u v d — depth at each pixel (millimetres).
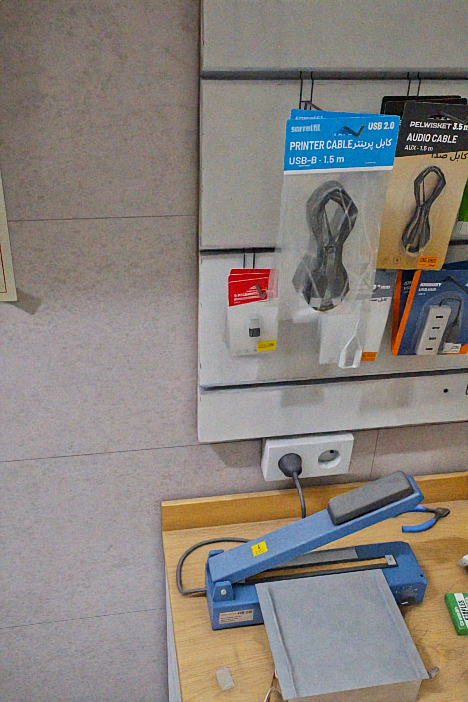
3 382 1002
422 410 1129
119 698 1444
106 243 919
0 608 1244
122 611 1305
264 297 908
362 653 937
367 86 840
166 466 1138
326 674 909
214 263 927
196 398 1077
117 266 939
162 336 1008
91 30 784
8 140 831
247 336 939
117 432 1085
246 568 995
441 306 954
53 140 839
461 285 948
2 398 1016
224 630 1029
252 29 784
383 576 1049
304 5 780
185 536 1183
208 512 1185
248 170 869
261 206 897
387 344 1047
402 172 822
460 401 1134
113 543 1208
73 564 1218
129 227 913
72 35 784
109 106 830
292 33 793
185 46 810
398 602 1066
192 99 843
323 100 839
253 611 1017
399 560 1082
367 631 966
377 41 814
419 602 1076
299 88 827
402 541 1118
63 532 1175
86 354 1002
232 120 833
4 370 992
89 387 1032
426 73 861
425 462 1238
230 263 932
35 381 1011
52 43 784
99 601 1279
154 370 1037
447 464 1250
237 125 837
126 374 1032
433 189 840
